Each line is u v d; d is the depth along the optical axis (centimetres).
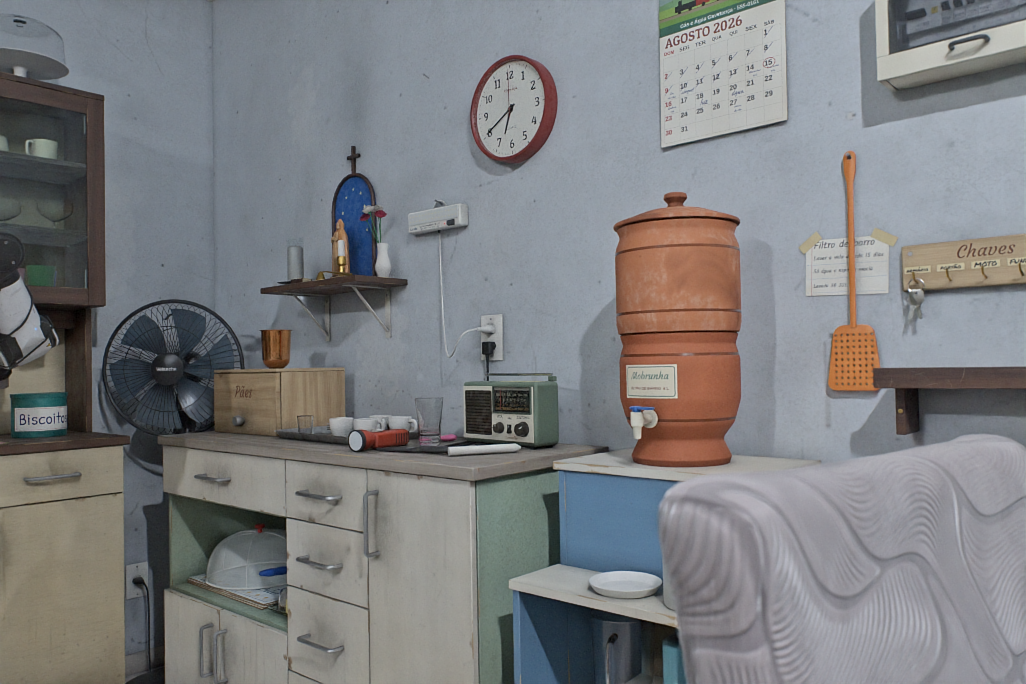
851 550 49.0
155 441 284.8
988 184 132.4
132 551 277.8
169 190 291.2
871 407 144.6
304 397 229.7
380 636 166.6
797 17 153.9
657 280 142.1
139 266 282.3
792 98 154.5
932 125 138.0
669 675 140.8
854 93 146.8
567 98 191.0
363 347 242.7
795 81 154.1
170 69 292.7
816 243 151.1
